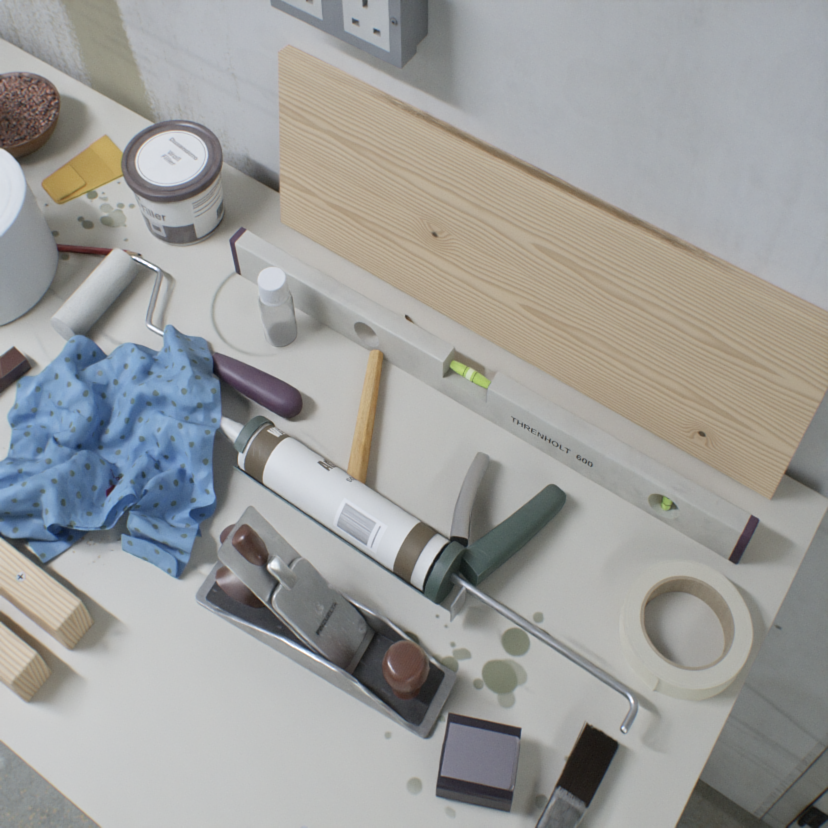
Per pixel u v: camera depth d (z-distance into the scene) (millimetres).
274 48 1065
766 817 1598
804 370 887
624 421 1044
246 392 1046
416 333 1041
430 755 873
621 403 1034
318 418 1049
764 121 778
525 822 844
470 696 899
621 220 914
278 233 1180
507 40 874
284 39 1046
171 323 1114
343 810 850
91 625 934
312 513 959
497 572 959
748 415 950
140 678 910
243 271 1136
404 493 1003
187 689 904
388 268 1122
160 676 911
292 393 1035
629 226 909
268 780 863
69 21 1264
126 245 1172
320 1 907
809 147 770
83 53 1294
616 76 832
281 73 1050
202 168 1120
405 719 882
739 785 1579
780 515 987
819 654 1211
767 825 1612
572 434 977
